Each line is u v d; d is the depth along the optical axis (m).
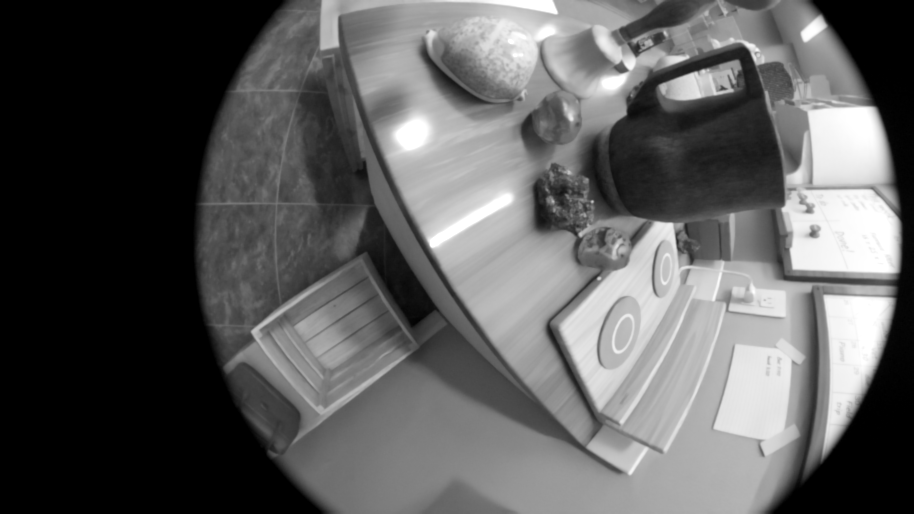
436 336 0.672
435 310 0.813
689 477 0.154
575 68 0.184
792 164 0.675
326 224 0.558
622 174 0.200
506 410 0.355
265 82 0.314
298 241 0.489
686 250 0.388
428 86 0.122
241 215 0.332
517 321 0.172
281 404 0.277
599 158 0.221
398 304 0.726
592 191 0.230
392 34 0.099
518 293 0.173
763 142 0.110
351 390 0.418
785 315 0.259
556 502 0.182
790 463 0.091
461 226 0.144
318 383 0.417
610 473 0.202
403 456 0.284
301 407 0.343
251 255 0.363
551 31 0.192
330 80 0.187
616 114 0.265
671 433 0.184
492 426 0.329
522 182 0.174
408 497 0.200
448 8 0.120
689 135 0.150
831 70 0.992
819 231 0.311
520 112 0.171
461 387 0.440
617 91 0.270
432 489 0.218
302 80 0.421
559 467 0.232
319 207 0.538
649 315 0.289
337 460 0.258
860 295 0.160
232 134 0.264
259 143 0.355
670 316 0.320
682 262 0.434
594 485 0.193
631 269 0.249
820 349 0.165
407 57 0.109
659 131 0.163
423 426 0.354
